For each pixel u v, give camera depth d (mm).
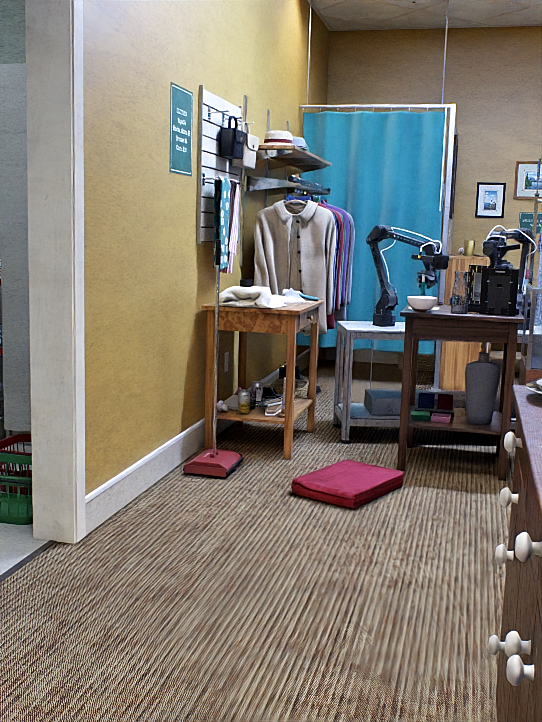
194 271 4175
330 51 7236
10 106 4086
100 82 3023
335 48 7222
